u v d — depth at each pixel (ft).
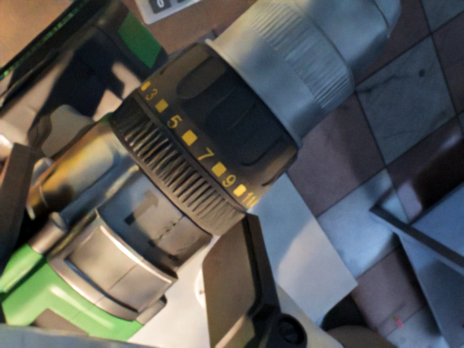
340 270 3.071
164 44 1.876
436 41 5.391
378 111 5.364
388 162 5.599
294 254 2.912
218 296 0.591
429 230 5.458
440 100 5.628
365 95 5.250
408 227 5.189
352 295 5.938
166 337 2.748
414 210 5.932
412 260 5.487
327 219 5.505
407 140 5.612
